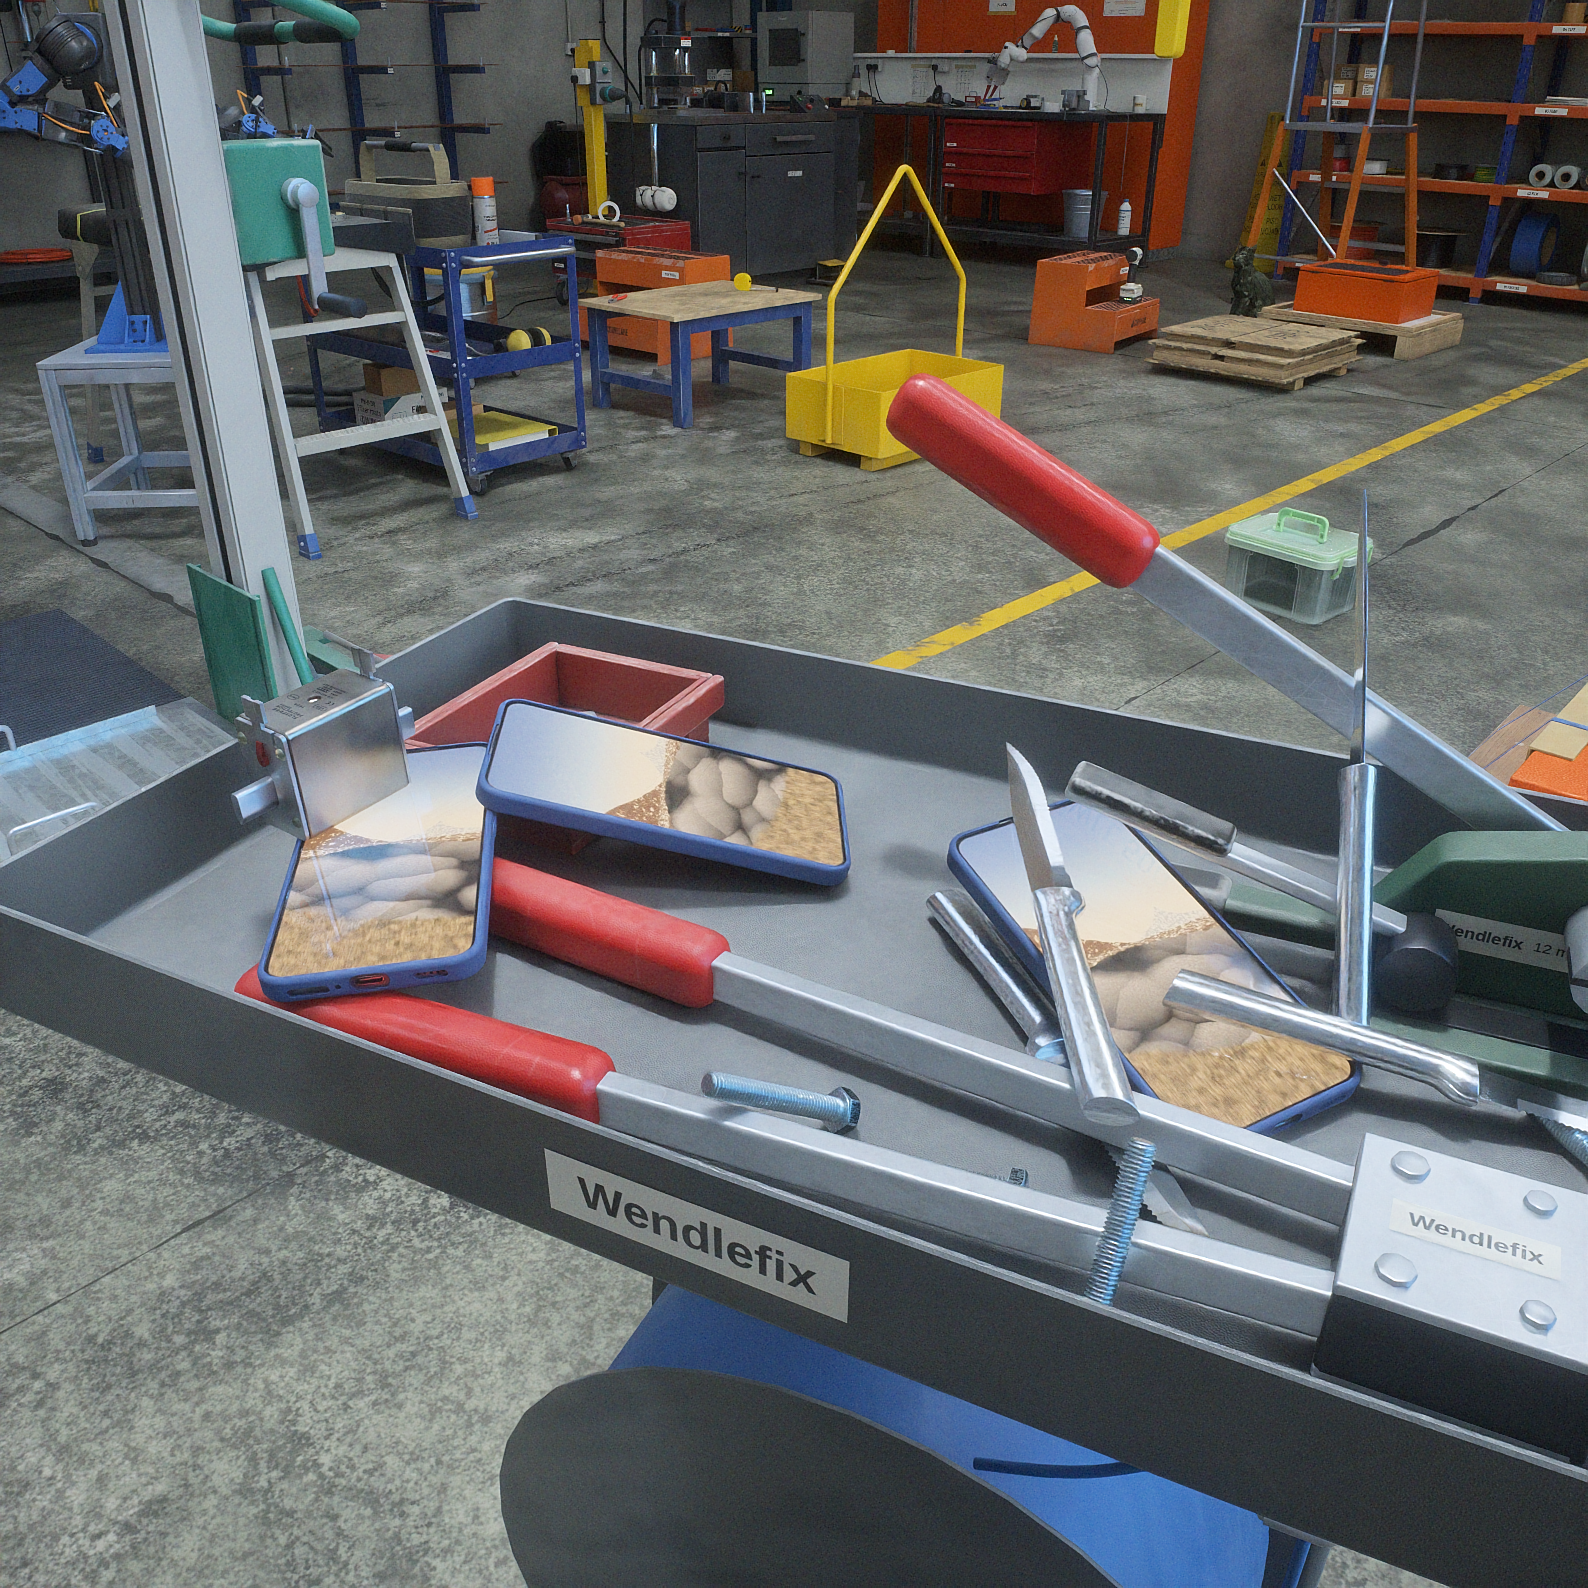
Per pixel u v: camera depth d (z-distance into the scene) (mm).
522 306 7006
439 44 8797
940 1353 331
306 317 4130
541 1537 714
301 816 487
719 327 4607
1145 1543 573
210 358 1902
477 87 9189
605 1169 357
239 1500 1167
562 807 507
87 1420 1234
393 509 3791
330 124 8549
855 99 9022
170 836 532
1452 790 466
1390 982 449
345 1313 1349
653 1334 680
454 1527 1149
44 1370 1282
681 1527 646
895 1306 330
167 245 1915
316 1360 1299
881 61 9367
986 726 612
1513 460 4373
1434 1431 275
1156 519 3745
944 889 541
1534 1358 306
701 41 6946
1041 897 455
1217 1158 382
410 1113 386
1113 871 485
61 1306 1350
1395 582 3303
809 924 519
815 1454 573
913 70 9232
